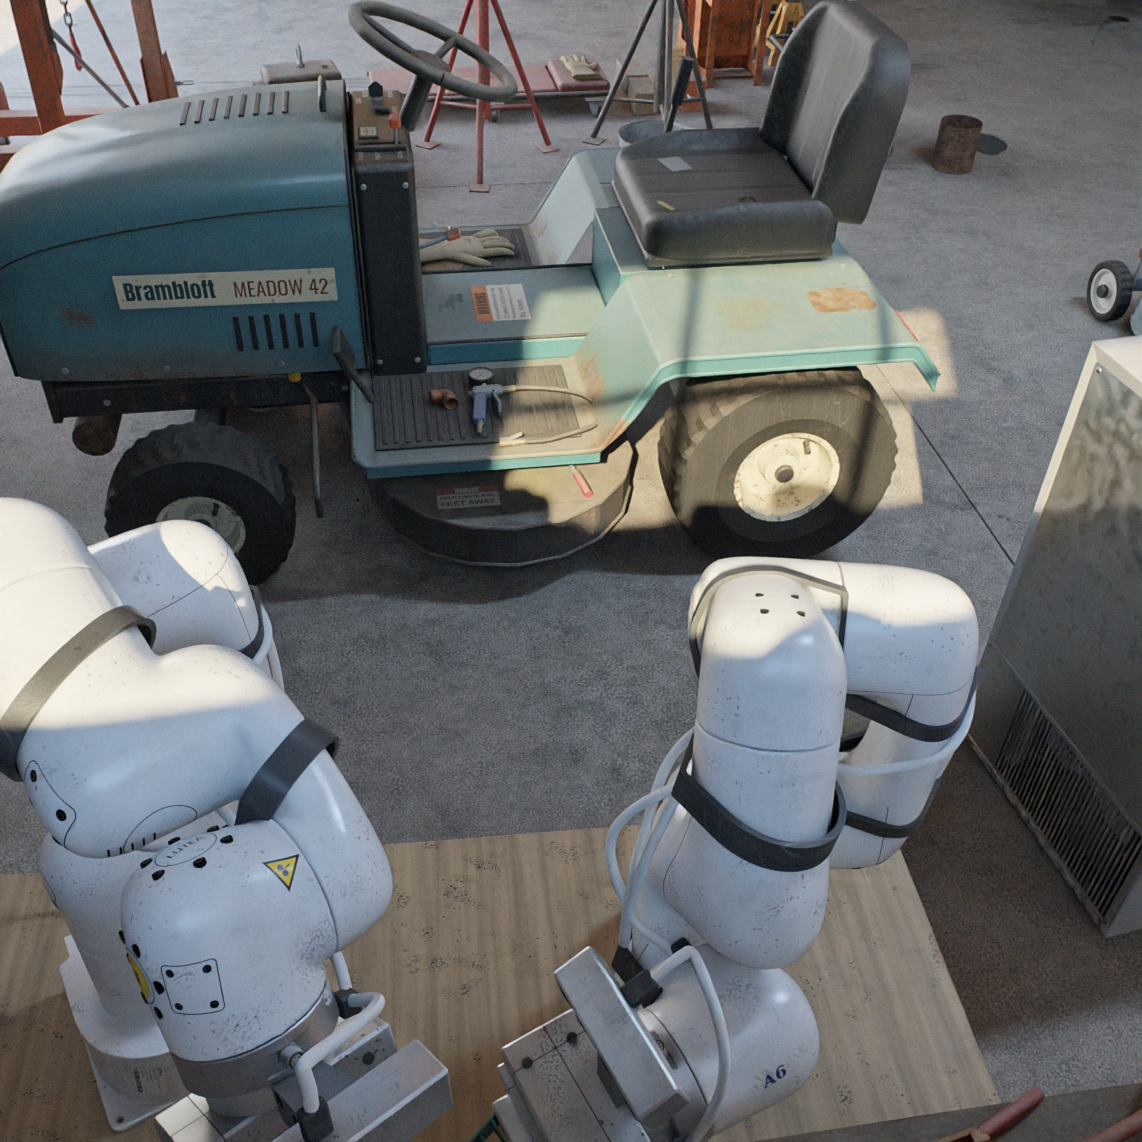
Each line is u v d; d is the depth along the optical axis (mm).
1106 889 1916
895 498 2879
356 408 2411
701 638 702
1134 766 1805
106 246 2233
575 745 2251
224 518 2465
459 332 2584
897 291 3712
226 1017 520
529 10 5957
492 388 2446
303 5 5929
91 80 5014
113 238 2225
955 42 5718
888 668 689
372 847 568
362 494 2839
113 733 549
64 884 786
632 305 2437
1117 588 1778
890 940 1063
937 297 3688
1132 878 1848
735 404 2359
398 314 2436
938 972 1040
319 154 2213
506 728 2280
